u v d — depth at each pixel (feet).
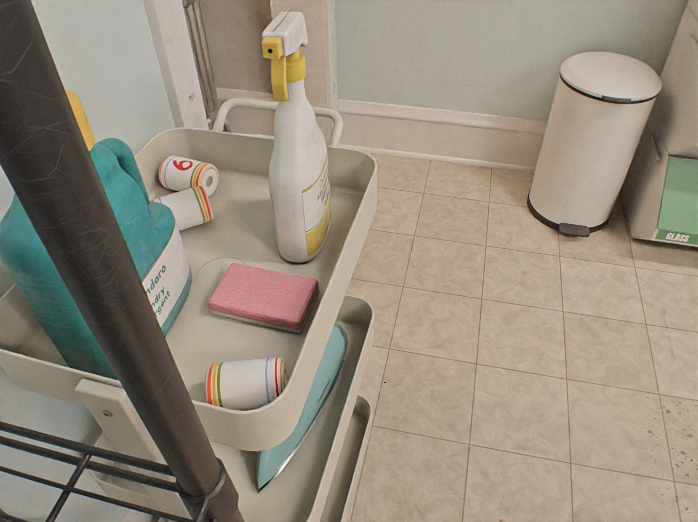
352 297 3.108
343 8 5.785
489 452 4.003
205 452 0.942
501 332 4.808
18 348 1.906
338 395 2.906
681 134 4.676
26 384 1.768
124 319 0.653
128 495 2.353
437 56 5.920
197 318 2.029
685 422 4.132
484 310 4.994
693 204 4.890
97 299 0.617
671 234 4.999
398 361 4.605
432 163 6.696
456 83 6.086
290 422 1.644
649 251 5.524
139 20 2.563
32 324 1.957
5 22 0.411
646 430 4.095
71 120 0.504
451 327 4.858
